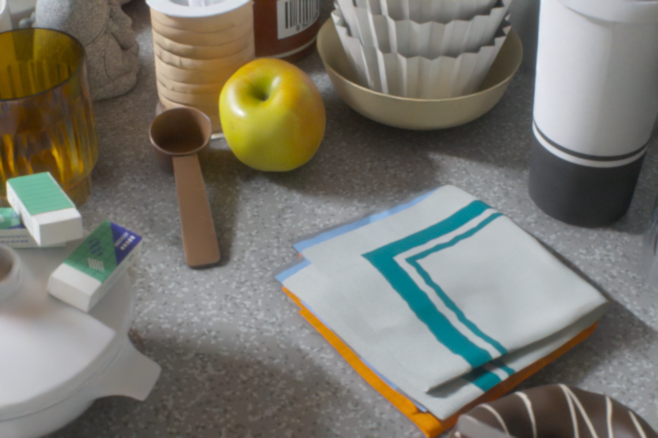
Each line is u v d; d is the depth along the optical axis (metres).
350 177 0.704
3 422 0.479
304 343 0.591
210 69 0.705
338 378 0.571
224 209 0.679
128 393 0.508
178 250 0.649
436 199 0.670
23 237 0.530
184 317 0.606
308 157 0.692
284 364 0.579
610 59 0.579
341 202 0.684
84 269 0.509
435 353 0.563
